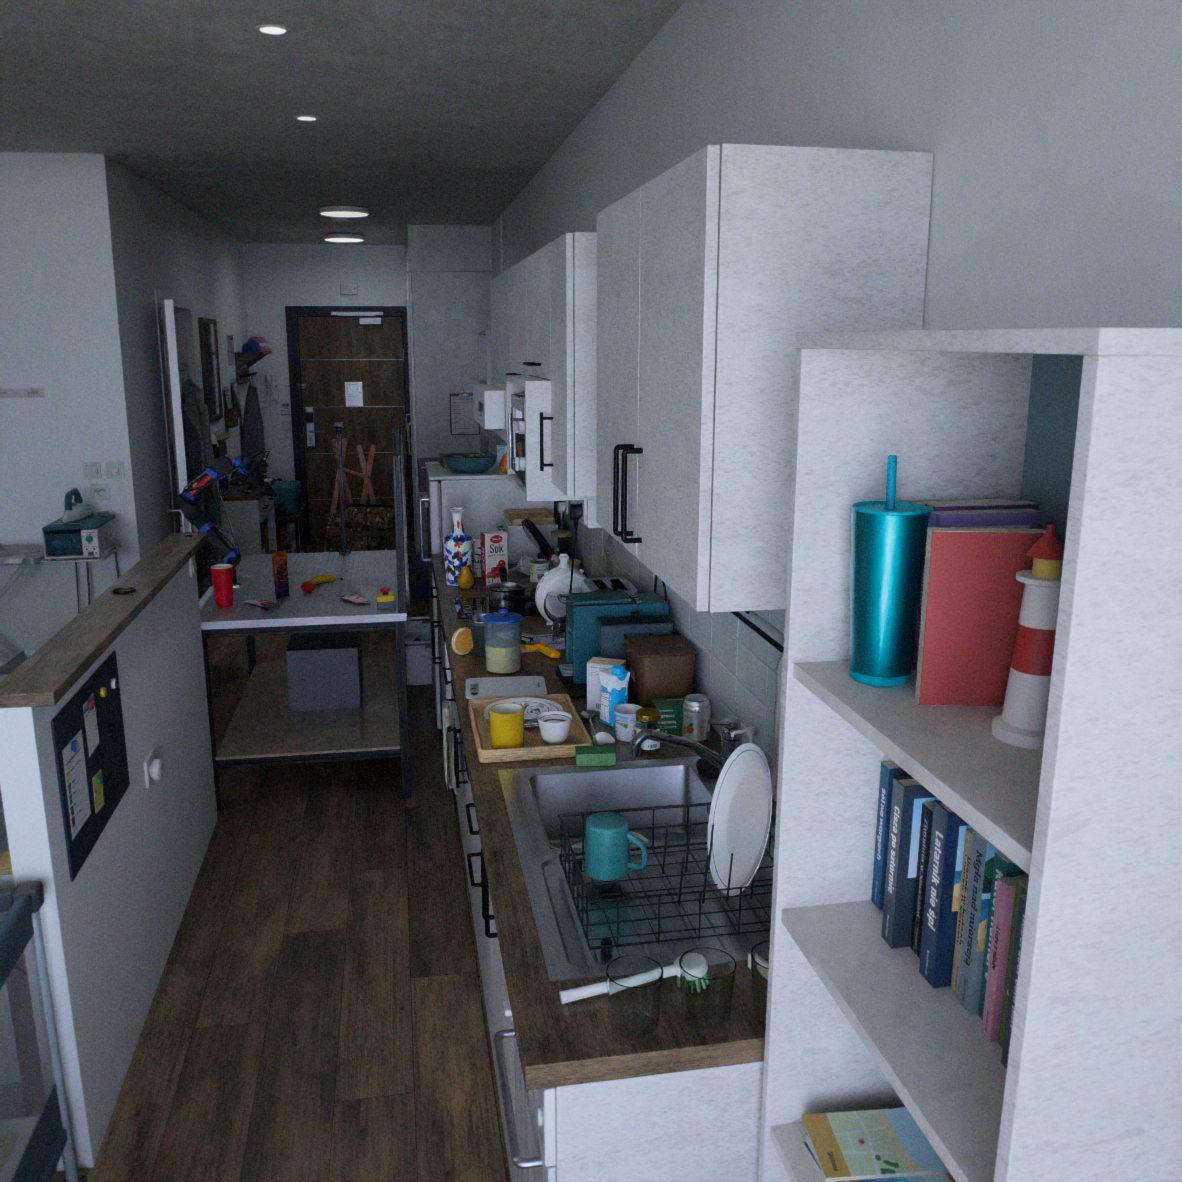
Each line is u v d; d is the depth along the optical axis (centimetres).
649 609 290.2
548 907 179.2
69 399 494.0
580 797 236.9
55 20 275.6
